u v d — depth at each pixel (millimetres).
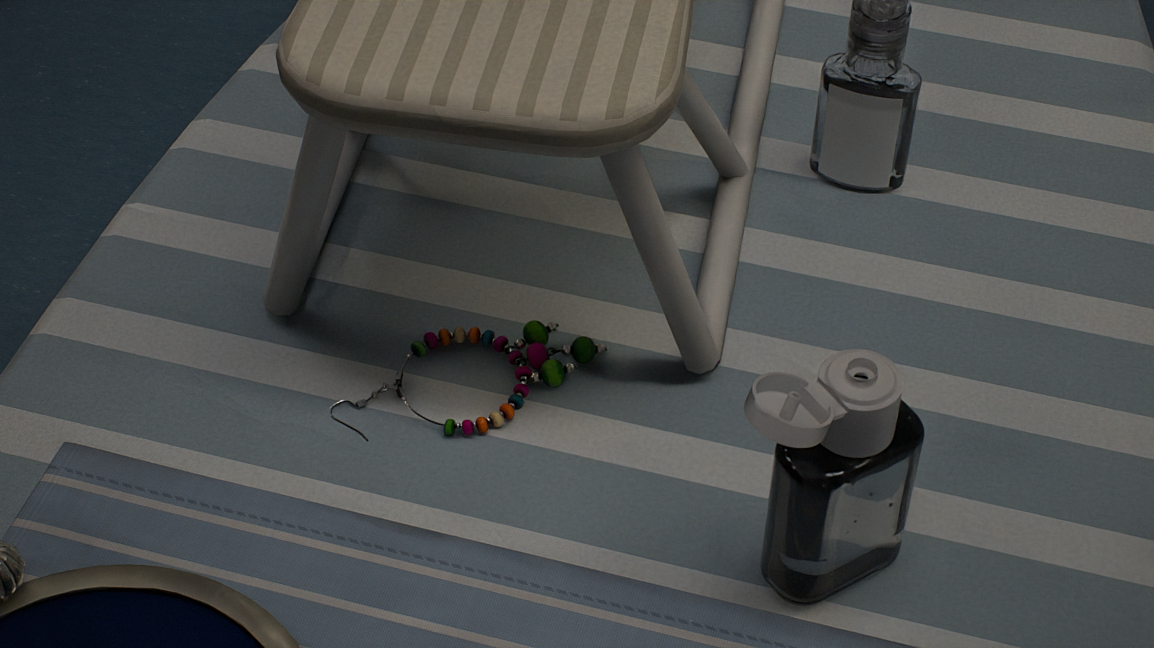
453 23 528
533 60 516
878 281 632
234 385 595
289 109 693
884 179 658
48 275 1923
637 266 636
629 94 507
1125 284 632
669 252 554
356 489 565
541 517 559
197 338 610
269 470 570
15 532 548
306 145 545
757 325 616
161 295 623
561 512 560
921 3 744
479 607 532
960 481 570
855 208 658
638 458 575
